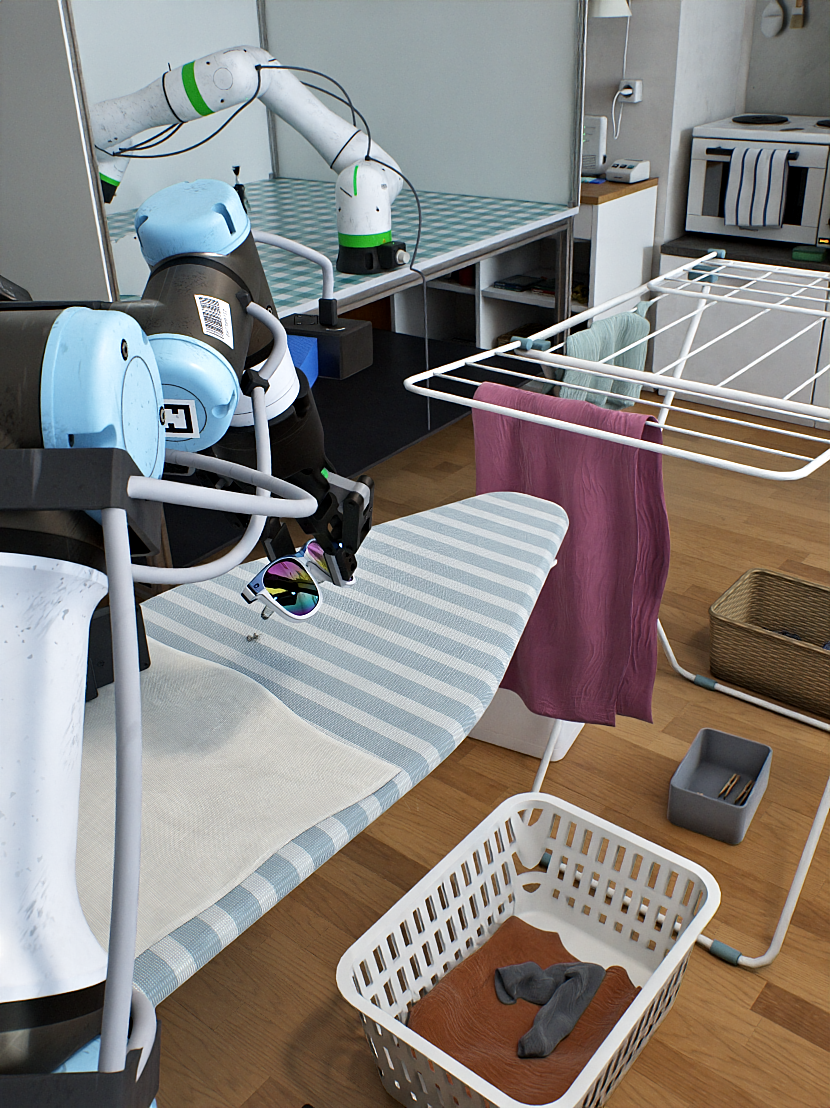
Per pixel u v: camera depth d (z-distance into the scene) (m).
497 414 1.306
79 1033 0.316
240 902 0.668
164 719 0.835
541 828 1.751
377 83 3.614
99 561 0.358
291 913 1.831
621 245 3.586
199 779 0.771
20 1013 0.301
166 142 3.616
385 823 2.017
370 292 2.662
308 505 0.436
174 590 1.013
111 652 0.868
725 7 3.617
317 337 0.733
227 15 3.678
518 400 1.291
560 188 3.359
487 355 1.452
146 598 2.417
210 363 0.537
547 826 1.745
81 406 0.334
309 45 3.720
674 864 1.604
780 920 1.668
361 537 0.762
